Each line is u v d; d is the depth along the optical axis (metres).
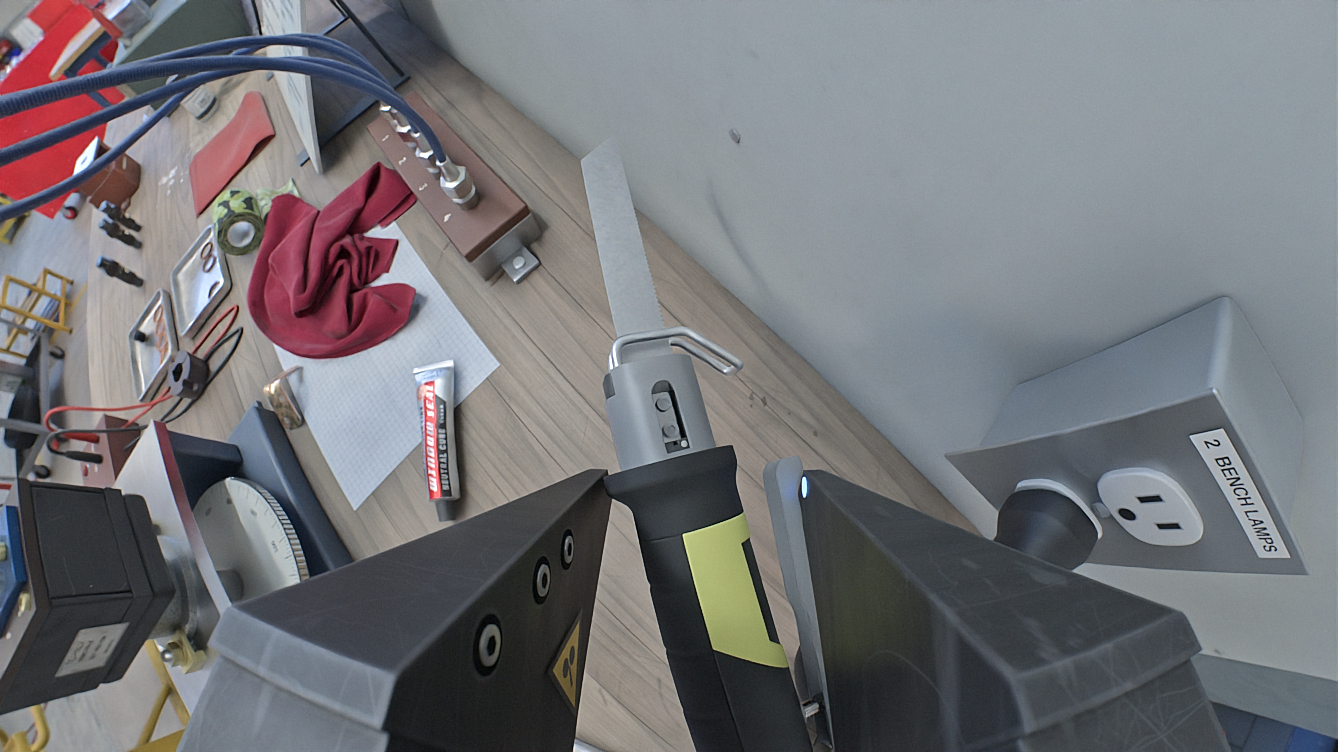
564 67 0.260
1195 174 0.062
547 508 0.079
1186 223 0.070
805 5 0.116
